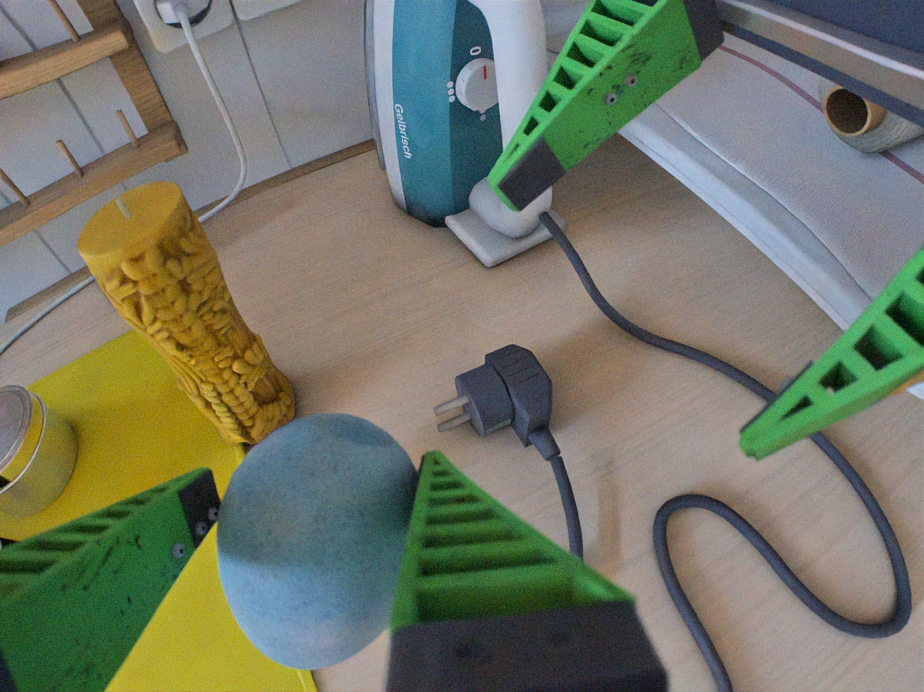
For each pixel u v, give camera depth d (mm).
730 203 250
